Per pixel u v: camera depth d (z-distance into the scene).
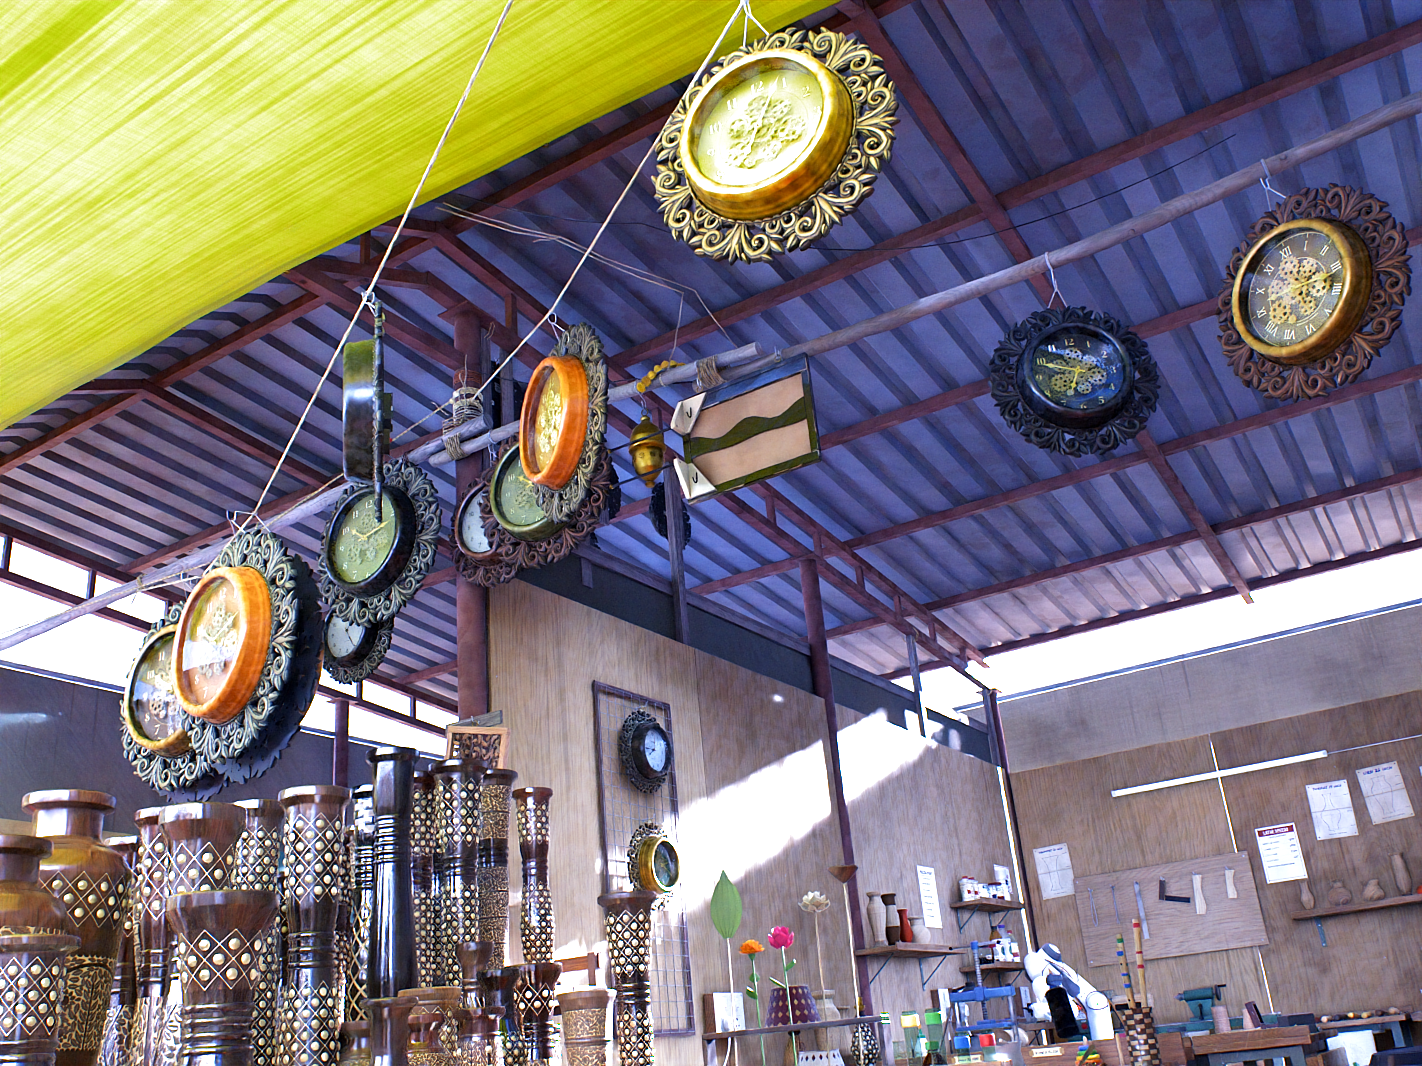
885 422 5.689
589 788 4.268
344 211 3.353
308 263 3.819
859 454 6.069
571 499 3.024
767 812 5.238
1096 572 7.254
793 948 5.109
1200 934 7.000
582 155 4.192
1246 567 7.258
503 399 4.573
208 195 3.129
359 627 4.212
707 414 3.654
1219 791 7.177
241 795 7.041
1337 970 6.600
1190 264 4.847
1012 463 6.181
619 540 6.732
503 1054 2.450
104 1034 2.857
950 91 4.049
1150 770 7.417
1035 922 7.524
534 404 3.208
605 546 6.809
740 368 3.671
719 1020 4.430
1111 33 3.856
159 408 5.512
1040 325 3.168
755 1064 4.644
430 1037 2.383
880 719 6.658
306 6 2.561
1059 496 6.444
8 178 2.897
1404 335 5.316
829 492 6.337
